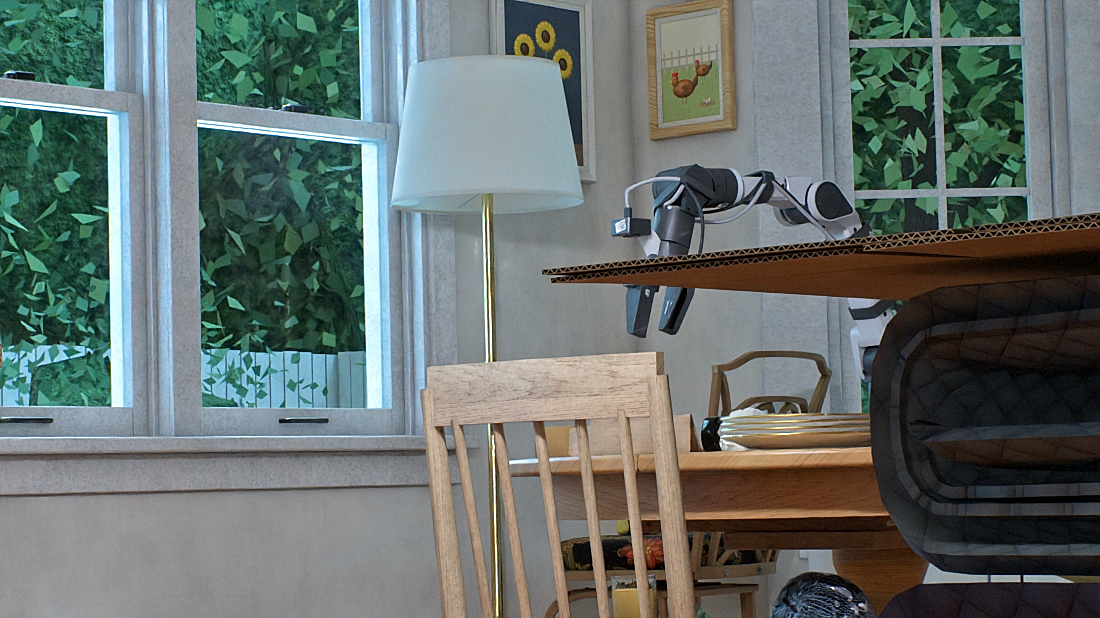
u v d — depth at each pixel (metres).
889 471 1.709
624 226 3.659
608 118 5.728
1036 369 1.700
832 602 3.324
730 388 5.573
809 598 3.354
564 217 5.599
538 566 5.467
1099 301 1.607
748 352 5.038
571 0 5.634
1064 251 1.610
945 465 1.707
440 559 3.314
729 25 5.590
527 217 5.511
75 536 4.583
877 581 3.664
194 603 4.773
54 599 4.541
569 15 5.637
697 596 5.113
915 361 1.692
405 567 5.178
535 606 5.452
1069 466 1.654
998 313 1.665
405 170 5.006
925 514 1.706
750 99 5.561
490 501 5.049
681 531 3.074
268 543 4.915
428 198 5.236
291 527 4.961
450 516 3.313
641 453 3.670
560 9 5.616
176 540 4.751
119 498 4.661
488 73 4.957
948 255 1.629
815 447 3.304
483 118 4.938
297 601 4.960
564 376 3.151
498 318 5.425
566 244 5.598
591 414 3.127
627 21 5.798
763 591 5.495
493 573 5.037
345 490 5.071
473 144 4.928
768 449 3.326
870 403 1.712
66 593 4.561
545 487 3.192
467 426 5.336
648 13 5.735
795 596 3.387
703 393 5.623
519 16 5.517
